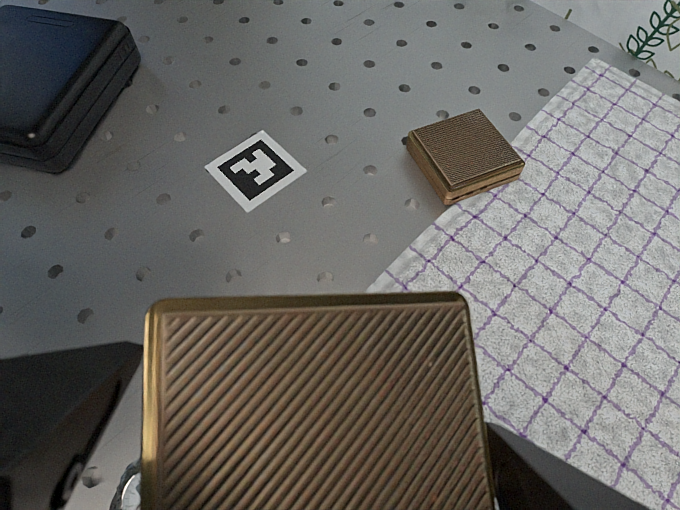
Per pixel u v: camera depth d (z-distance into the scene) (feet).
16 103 1.186
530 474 0.290
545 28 1.616
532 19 1.641
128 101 1.414
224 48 1.543
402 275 1.107
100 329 1.045
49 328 1.045
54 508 0.222
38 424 0.187
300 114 1.432
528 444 0.331
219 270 1.124
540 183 1.251
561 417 0.945
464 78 1.477
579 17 1.604
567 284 1.098
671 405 0.957
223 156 1.304
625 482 0.883
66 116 1.212
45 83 1.224
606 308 1.068
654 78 1.492
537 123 1.364
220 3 1.707
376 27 1.606
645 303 1.075
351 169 1.284
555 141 1.329
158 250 1.150
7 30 1.341
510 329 1.041
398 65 1.505
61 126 1.201
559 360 1.006
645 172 1.274
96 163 1.290
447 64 1.511
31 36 1.326
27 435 0.178
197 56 1.522
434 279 1.103
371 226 1.191
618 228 1.180
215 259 1.139
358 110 1.400
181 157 1.302
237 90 1.441
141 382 0.987
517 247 1.149
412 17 1.637
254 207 1.217
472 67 1.505
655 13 1.414
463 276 1.107
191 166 1.286
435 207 1.222
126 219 1.196
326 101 1.418
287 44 1.555
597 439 0.923
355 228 1.187
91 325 1.050
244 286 1.103
